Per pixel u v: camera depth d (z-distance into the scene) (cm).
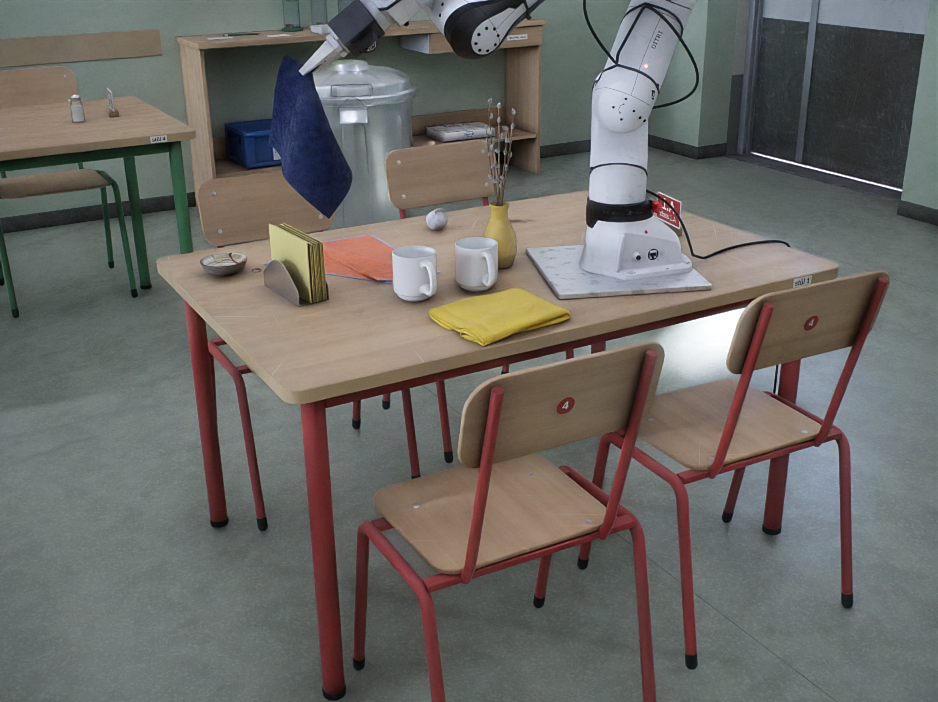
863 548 235.5
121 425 296.6
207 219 251.8
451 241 235.0
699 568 229.2
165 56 488.5
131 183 388.5
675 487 190.9
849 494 209.2
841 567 213.6
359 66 416.8
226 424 296.4
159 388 319.5
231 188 253.8
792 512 249.9
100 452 281.8
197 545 239.7
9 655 204.5
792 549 235.5
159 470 272.3
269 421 297.9
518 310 187.2
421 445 283.5
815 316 181.5
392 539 241.2
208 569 230.9
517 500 182.4
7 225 477.8
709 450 198.4
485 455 148.1
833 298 181.0
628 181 202.4
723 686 194.2
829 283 178.2
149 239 466.3
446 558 166.3
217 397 313.1
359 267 217.1
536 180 559.6
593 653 203.4
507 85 579.0
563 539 171.9
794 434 204.0
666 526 245.0
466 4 173.1
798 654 202.3
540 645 205.8
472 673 198.4
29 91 391.0
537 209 259.3
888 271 414.2
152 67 487.2
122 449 283.2
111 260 426.1
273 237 205.0
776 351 182.0
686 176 564.5
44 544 240.7
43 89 393.2
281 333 184.8
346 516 250.6
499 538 171.4
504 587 223.6
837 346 189.8
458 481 188.7
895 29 512.7
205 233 251.9
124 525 247.9
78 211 491.3
